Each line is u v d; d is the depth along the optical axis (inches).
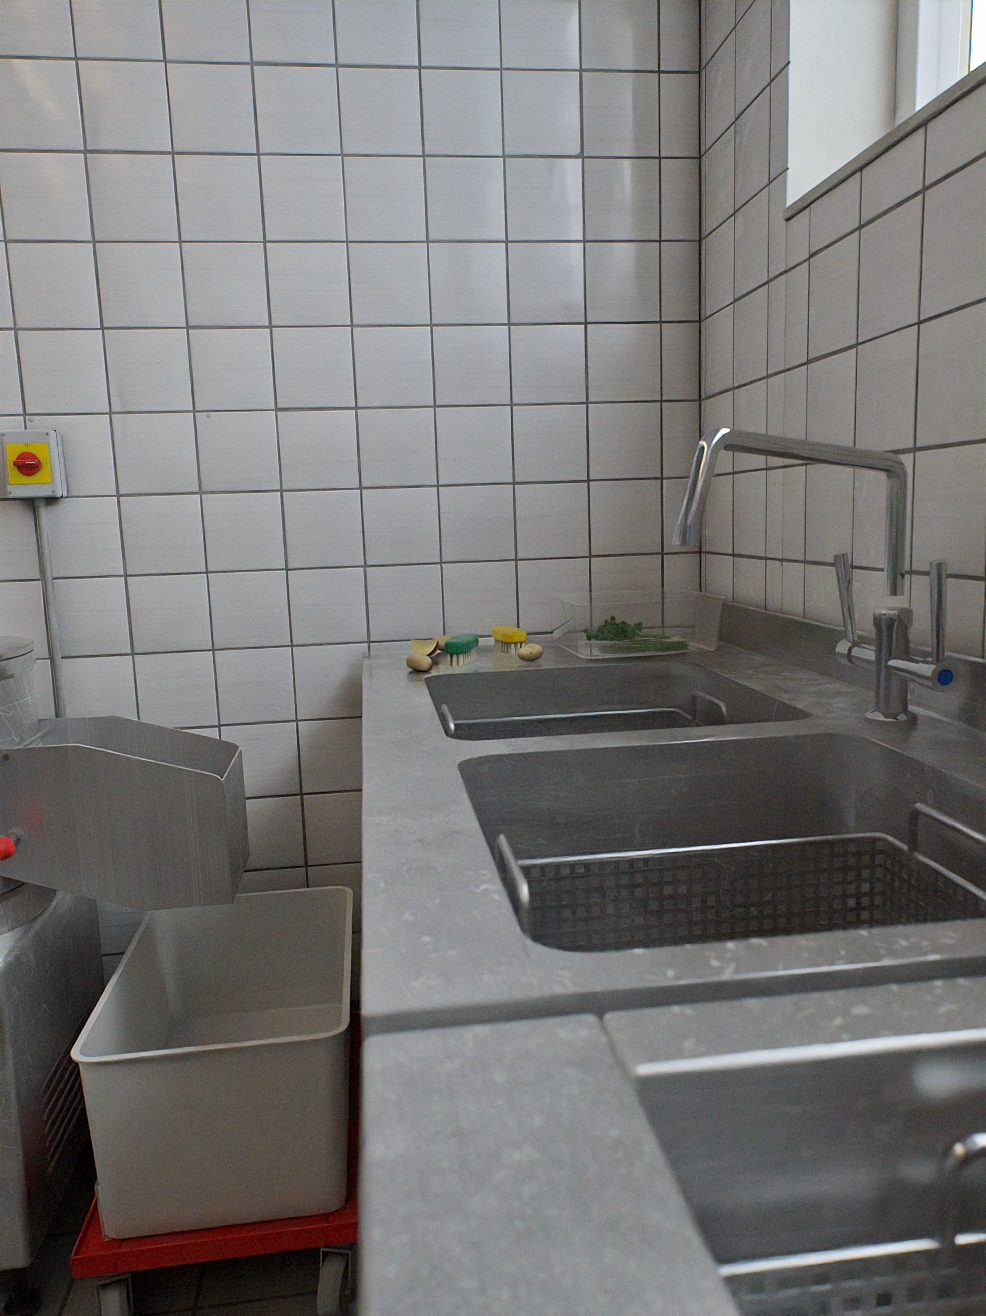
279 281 72.64
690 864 38.80
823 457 41.58
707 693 63.09
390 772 39.90
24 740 60.00
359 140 71.96
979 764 37.98
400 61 71.52
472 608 78.02
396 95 71.84
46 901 62.20
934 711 46.47
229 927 75.72
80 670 74.85
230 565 75.17
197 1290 59.45
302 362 73.67
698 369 77.56
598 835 43.41
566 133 73.72
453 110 72.47
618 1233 14.08
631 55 73.50
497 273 74.55
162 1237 55.68
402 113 72.07
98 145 69.81
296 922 76.34
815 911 39.79
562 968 22.25
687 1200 18.62
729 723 59.45
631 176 74.77
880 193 50.23
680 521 39.00
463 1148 16.07
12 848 55.14
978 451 43.38
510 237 74.30
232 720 76.89
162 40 69.44
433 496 76.35
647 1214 14.44
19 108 68.87
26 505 72.69
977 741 41.55
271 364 73.45
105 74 69.24
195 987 75.88
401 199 72.91
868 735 43.29
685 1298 12.90
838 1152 18.89
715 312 73.86
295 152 71.52
